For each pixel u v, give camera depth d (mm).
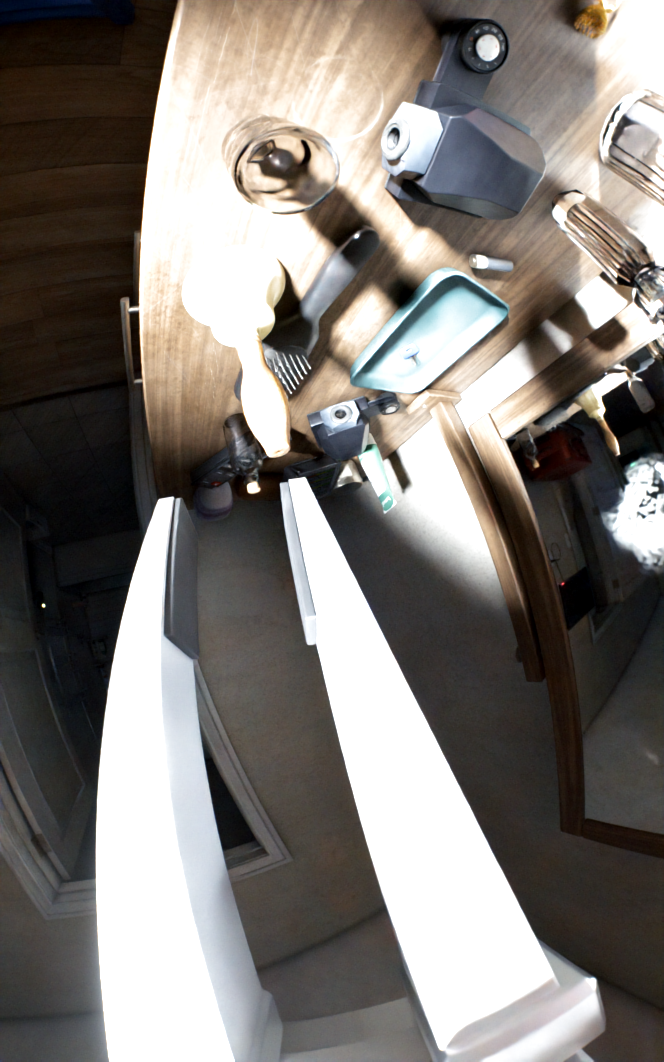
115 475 1835
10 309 543
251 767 839
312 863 737
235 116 73
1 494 1134
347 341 311
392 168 110
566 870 317
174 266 161
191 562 66
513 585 422
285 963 437
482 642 585
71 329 767
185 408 328
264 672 985
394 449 683
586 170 104
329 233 175
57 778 813
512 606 427
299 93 67
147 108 243
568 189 127
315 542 59
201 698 862
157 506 63
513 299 282
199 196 117
